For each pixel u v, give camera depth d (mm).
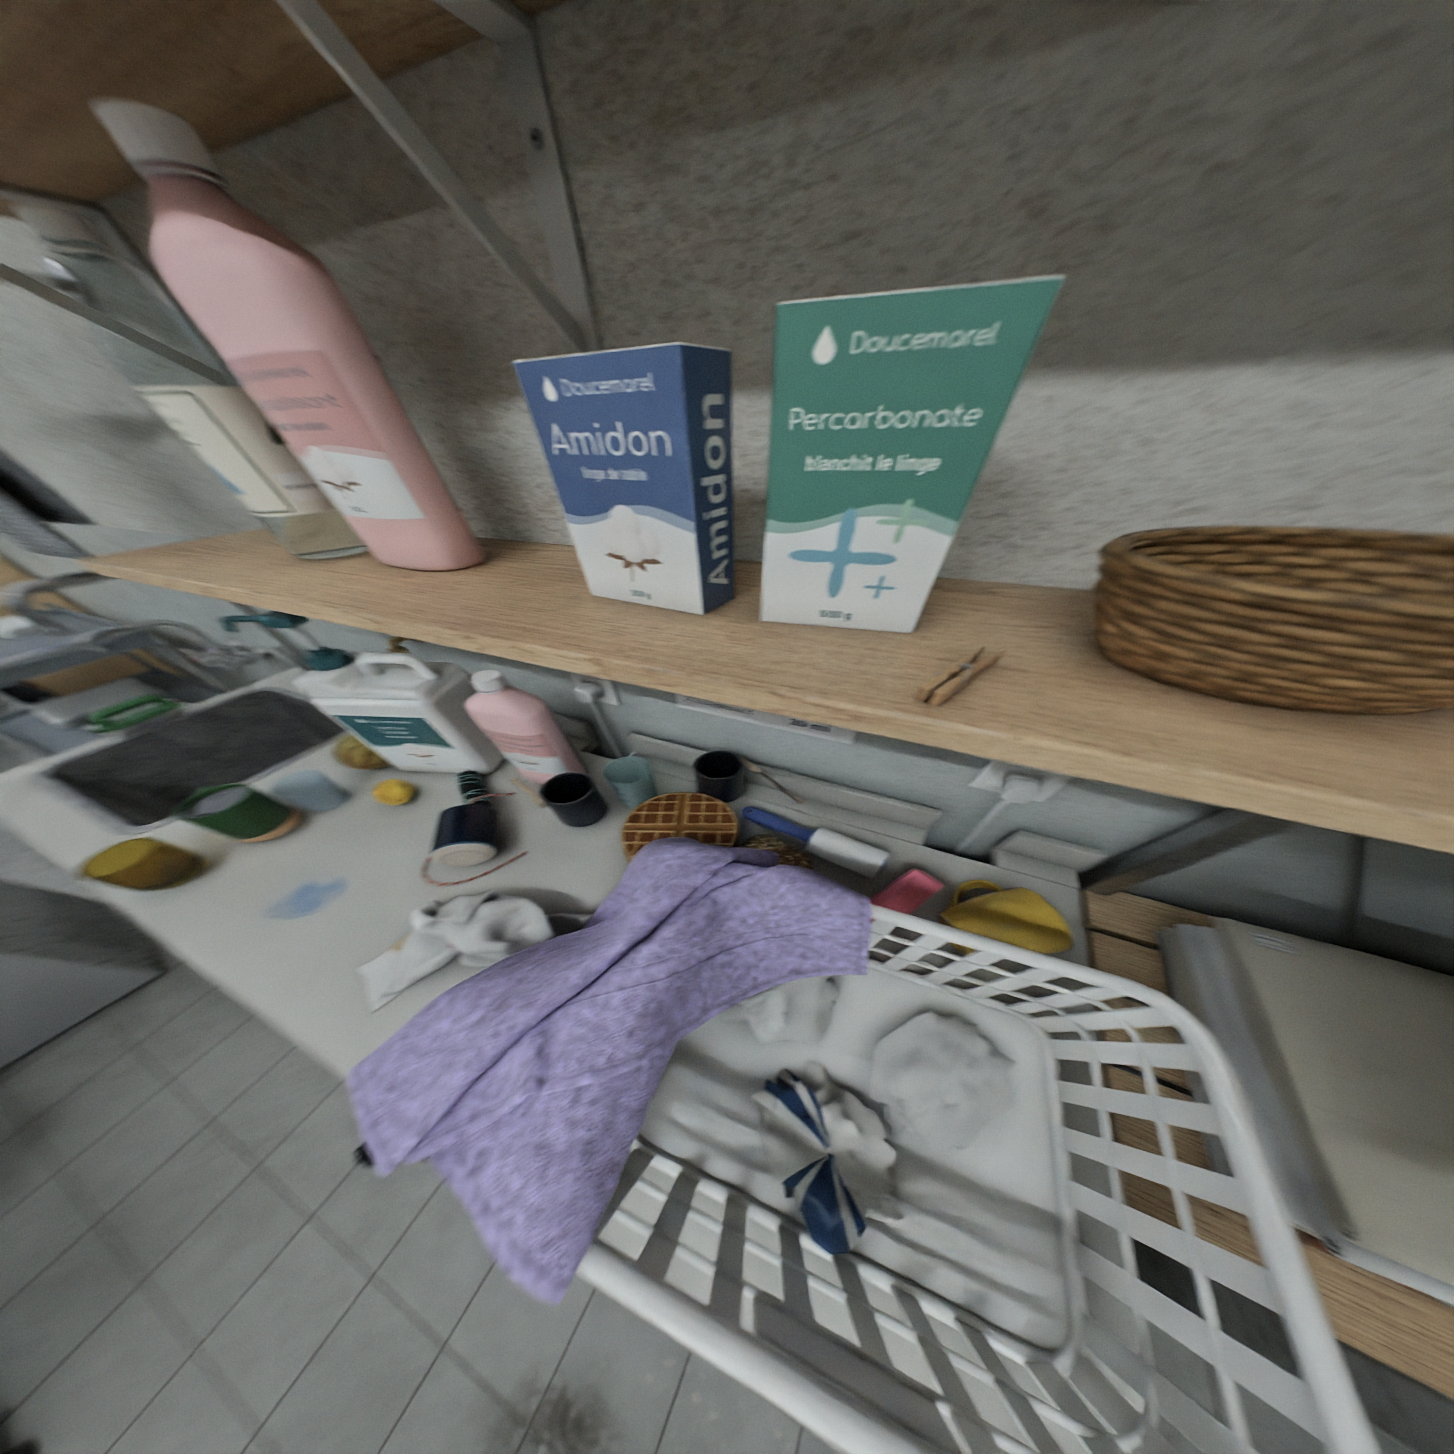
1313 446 228
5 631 1367
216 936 533
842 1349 223
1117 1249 317
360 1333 749
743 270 256
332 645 1007
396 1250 823
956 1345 287
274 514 406
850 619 267
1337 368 206
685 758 743
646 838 598
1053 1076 391
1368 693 164
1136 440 250
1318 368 208
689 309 279
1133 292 211
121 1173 919
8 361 601
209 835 666
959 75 184
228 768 1036
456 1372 715
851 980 468
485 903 502
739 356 289
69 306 380
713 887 386
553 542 486
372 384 296
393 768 784
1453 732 174
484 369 360
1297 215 181
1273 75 161
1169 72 168
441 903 535
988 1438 202
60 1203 885
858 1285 284
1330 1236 293
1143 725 183
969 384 166
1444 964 487
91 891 1489
